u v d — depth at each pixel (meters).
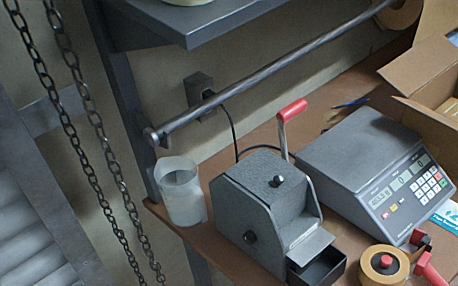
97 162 1.069
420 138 1.194
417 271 1.070
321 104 1.470
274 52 1.292
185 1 0.695
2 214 0.917
